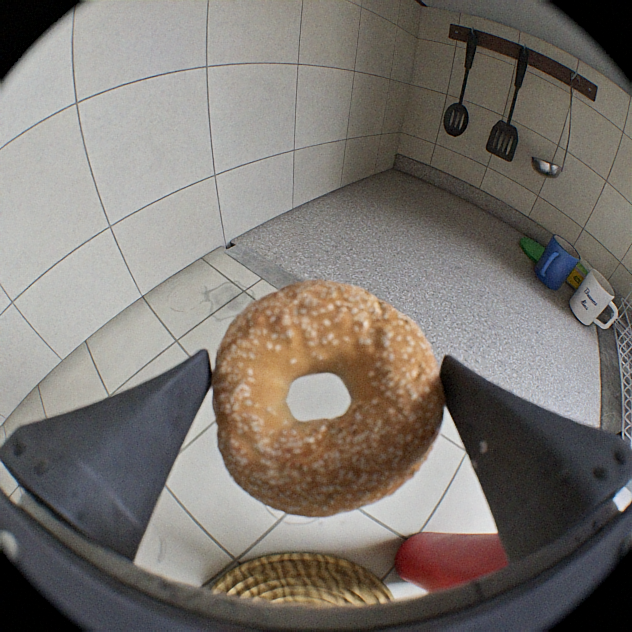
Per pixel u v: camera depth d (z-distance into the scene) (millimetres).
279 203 464
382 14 282
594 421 229
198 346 291
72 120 128
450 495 198
